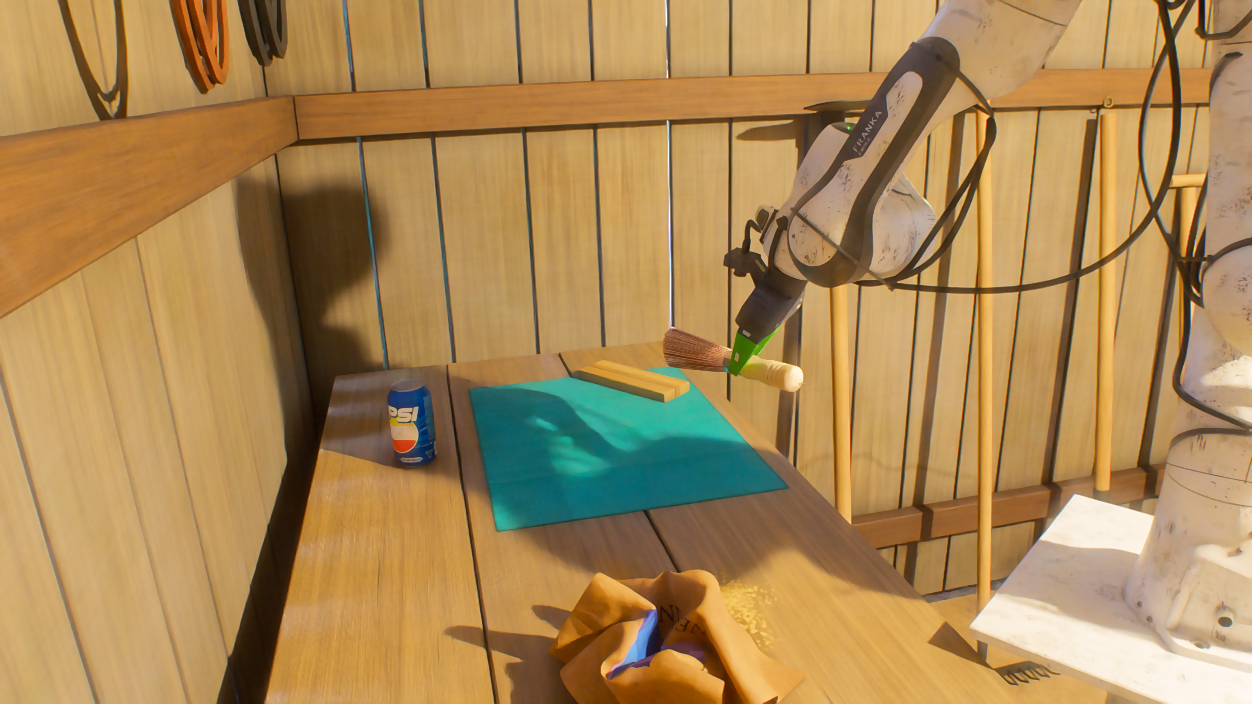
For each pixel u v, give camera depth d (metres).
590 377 1.532
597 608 0.776
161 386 0.778
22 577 0.480
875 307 1.935
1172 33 0.691
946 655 0.801
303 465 1.519
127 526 0.653
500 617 0.887
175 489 0.786
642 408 1.413
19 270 0.413
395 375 1.618
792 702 0.751
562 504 1.112
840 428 1.796
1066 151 1.928
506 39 1.577
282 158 1.550
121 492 0.649
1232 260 0.628
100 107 0.686
